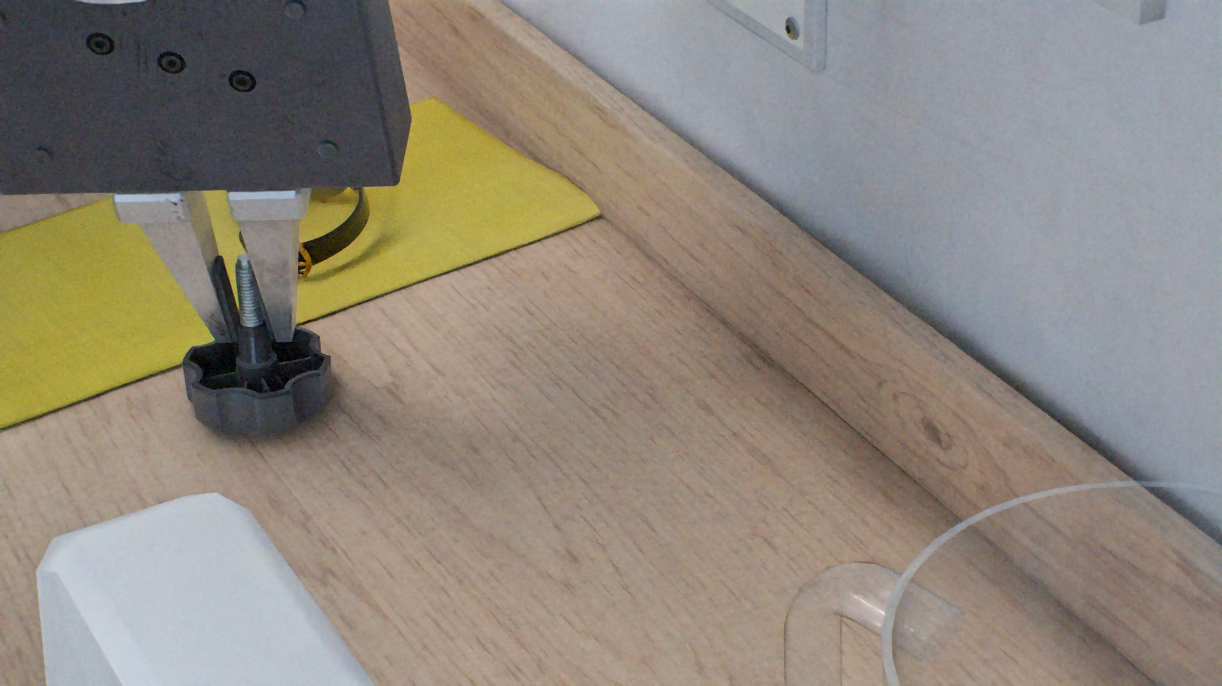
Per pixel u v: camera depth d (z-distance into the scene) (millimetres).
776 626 696
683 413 794
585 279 872
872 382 762
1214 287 638
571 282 871
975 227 733
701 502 750
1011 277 723
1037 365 724
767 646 688
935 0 717
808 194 820
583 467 769
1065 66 669
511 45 942
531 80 935
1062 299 702
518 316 851
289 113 701
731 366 818
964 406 716
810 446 775
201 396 779
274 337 789
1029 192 702
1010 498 707
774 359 817
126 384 820
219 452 782
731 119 854
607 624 699
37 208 933
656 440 781
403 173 943
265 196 733
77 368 822
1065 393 714
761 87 828
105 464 778
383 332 845
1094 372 698
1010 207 713
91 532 290
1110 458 703
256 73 691
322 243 870
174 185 725
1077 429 714
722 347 829
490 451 778
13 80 699
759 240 803
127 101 702
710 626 697
